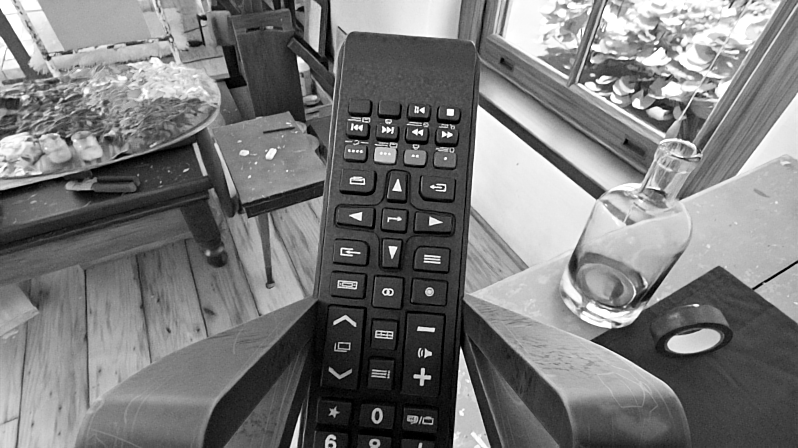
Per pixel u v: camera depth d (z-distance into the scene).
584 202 1.141
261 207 1.164
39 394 1.116
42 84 1.093
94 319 1.276
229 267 1.433
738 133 0.881
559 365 0.082
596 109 1.197
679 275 0.490
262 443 0.101
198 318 1.292
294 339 0.109
